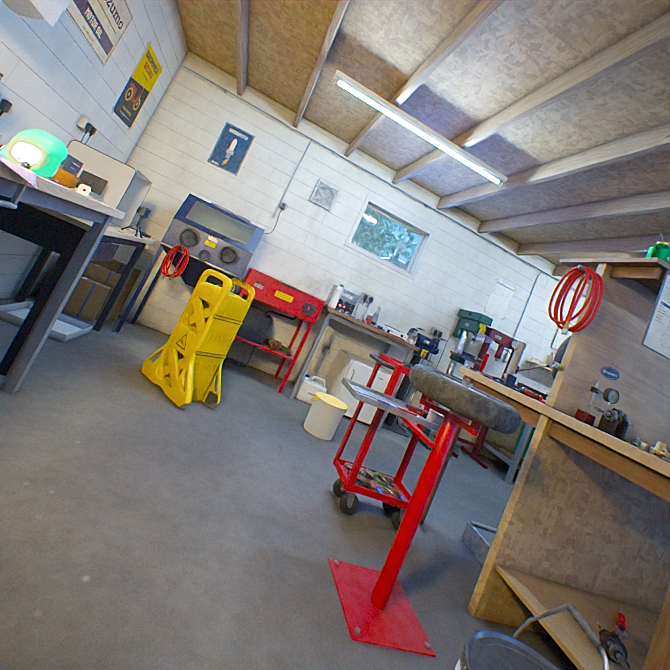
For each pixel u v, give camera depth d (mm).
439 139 2746
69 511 1116
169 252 2898
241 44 2774
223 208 3424
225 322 2297
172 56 3221
